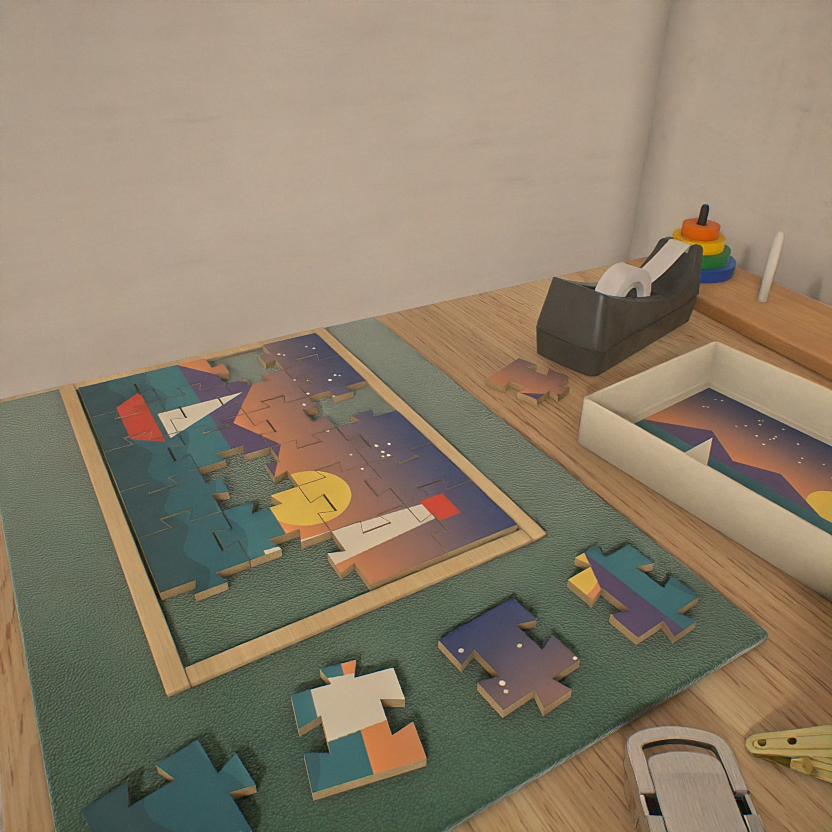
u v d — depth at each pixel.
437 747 0.294
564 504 0.424
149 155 0.594
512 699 0.308
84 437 0.469
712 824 0.257
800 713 0.316
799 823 0.276
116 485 0.432
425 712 0.307
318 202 0.684
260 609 0.354
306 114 0.641
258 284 0.693
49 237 0.586
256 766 0.286
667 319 0.610
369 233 0.726
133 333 0.655
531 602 0.360
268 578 0.371
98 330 0.639
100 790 0.277
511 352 0.596
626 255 0.919
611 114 0.806
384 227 0.731
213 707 0.308
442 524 0.402
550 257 0.858
